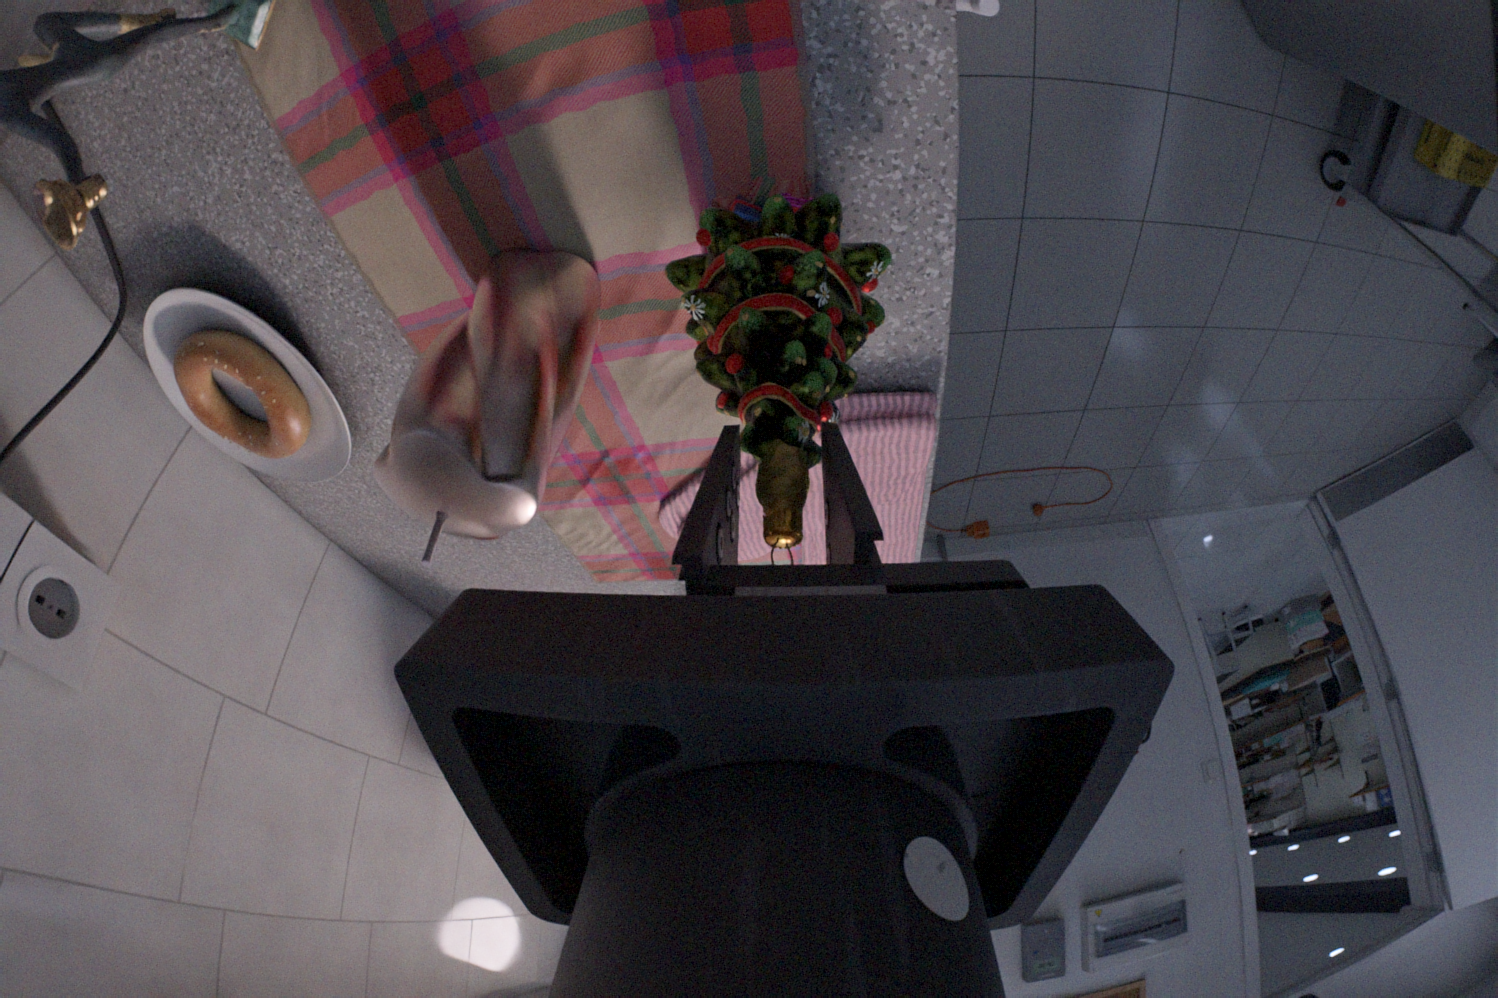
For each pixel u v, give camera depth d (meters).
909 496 0.365
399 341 0.270
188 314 0.222
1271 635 3.001
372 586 0.529
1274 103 0.623
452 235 0.218
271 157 0.167
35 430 0.162
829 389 0.160
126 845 0.177
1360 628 1.398
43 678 0.152
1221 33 0.553
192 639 0.296
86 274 0.182
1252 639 3.067
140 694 0.234
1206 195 0.865
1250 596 2.676
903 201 0.206
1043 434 1.589
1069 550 1.978
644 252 0.229
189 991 0.166
